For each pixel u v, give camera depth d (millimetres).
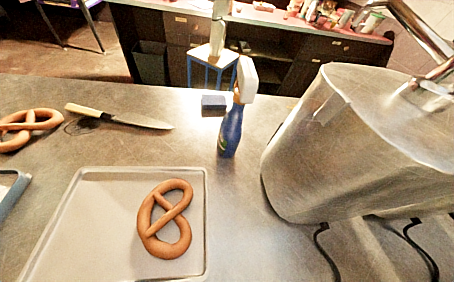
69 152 353
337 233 326
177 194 327
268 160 338
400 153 129
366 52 1523
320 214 245
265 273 268
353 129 158
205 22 1245
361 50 1504
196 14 1184
